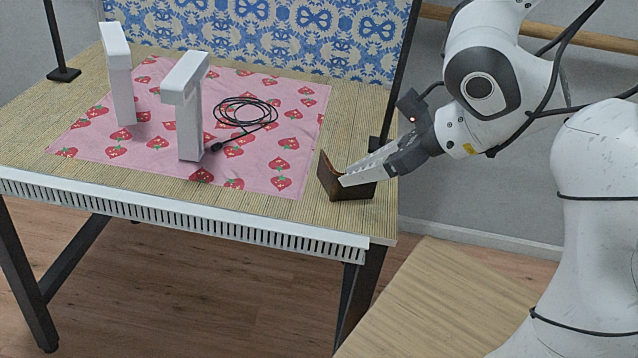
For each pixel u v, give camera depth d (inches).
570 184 16.76
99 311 56.69
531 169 64.46
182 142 35.33
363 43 49.04
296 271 65.43
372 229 32.86
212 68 50.12
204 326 56.79
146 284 60.70
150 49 52.26
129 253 64.48
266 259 66.56
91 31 62.82
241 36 50.66
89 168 34.58
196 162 36.61
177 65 32.23
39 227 66.29
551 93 22.40
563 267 17.93
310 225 32.65
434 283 28.41
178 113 33.75
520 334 20.86
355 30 48.33
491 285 28.81
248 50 51.53
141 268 62.67
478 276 29.29
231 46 51.55
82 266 61.76
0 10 63.13
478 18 23.95
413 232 74.51
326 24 48.41
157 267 63.13
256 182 35.49
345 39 49.08
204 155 37.47
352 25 48.06
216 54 52.42
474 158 64.93
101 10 50.72
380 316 26.02
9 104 40.18
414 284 28.17
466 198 69.31
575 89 56.62
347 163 38.94
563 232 70.12
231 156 37.78
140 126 39.71
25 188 33.22
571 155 16.51
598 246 16.25
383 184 37.20
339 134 42.44
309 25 48.76
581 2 50.64
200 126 35.80
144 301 58.60
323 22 48.33
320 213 33.58
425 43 56.34
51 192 33.15
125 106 38.16
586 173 15.94
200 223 32.68
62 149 35.96
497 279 29.27
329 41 49.48
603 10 50.74
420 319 26.17
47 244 64.01
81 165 34.75
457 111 26.21
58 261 51.29
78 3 60.64
